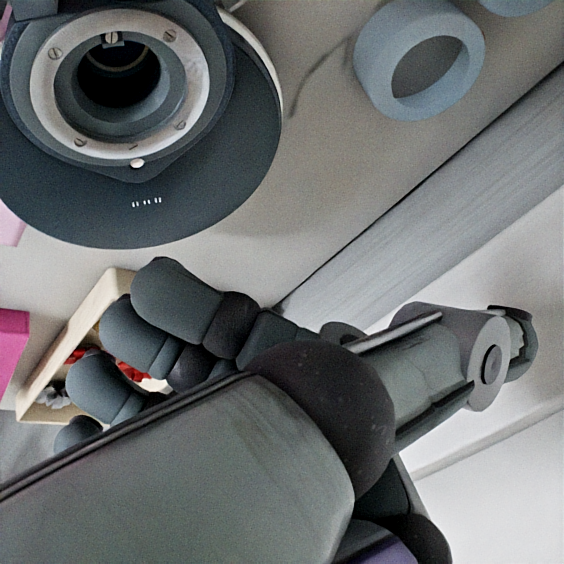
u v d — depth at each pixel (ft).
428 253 1.236
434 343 0.246
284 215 1.235
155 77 0.731
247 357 0.315
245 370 0.204
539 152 1.063
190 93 0.687
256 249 1.318
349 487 0.171
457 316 0.266
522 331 0.311
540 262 0.854
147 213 0.915
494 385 0.270
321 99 0.966
